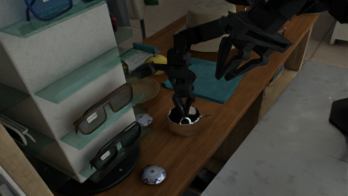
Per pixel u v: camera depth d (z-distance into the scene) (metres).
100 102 0.539
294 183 0.617
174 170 0.664
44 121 0.457
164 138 0.748
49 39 0.405
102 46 0.492
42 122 0.465
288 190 0.605
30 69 0.397
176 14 3.276
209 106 0.838
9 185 0.268
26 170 0.276
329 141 0.704
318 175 0.629
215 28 0.599
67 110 0.479
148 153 0.711
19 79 0.399
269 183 0.622
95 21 0.461
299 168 0.647
